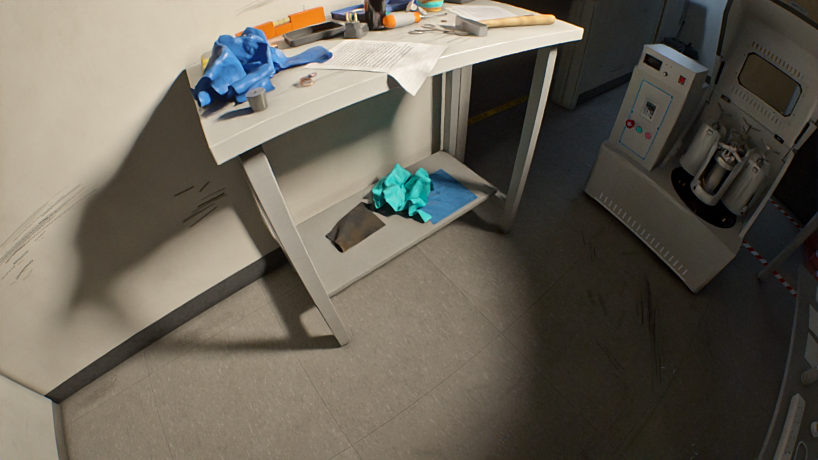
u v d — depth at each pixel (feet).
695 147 3.120
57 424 2.272
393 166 4.329
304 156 3.354
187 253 3.068
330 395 3.061
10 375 1.813
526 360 3.212
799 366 1.751
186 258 3.093
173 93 2.074
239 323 3.595
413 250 4.227
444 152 4.477
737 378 2.582
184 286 3.274
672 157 3.708
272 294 3.859
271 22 2.031
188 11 1.745
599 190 4.431
